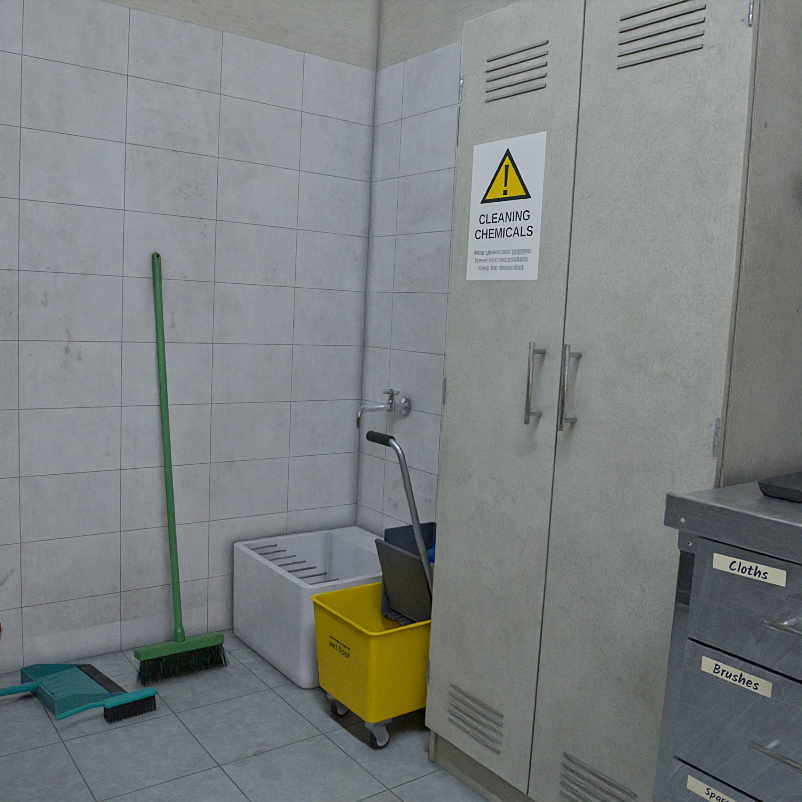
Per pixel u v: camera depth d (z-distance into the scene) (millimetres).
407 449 2759
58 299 2295
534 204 1625
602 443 1504
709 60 1295
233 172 2569
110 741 2000
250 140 2590
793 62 1313
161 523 2569
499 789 1802
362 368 2967
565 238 1562
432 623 1937
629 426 1453
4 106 2143
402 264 2751
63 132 2244
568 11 1534
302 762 1960
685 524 1169
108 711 2082
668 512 1192
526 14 1624
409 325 2729
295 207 2719
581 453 1546
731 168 1272
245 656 2551
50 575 2375
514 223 1673
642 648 1441
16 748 1936
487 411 1758
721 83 1280
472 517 1808
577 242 1538
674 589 1383
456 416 1843
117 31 2295
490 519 1760
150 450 2518
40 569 2355
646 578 1431
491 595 1764
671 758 1228
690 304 1343
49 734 2012
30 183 2209
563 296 1571
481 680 1798
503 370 1714
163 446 2403
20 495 2296
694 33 1312
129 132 2355
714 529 1130
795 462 1478
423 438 2685
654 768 1423
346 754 2008
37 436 2306
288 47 2628
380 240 2852
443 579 1898
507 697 1731
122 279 2399
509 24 1665
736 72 1257
